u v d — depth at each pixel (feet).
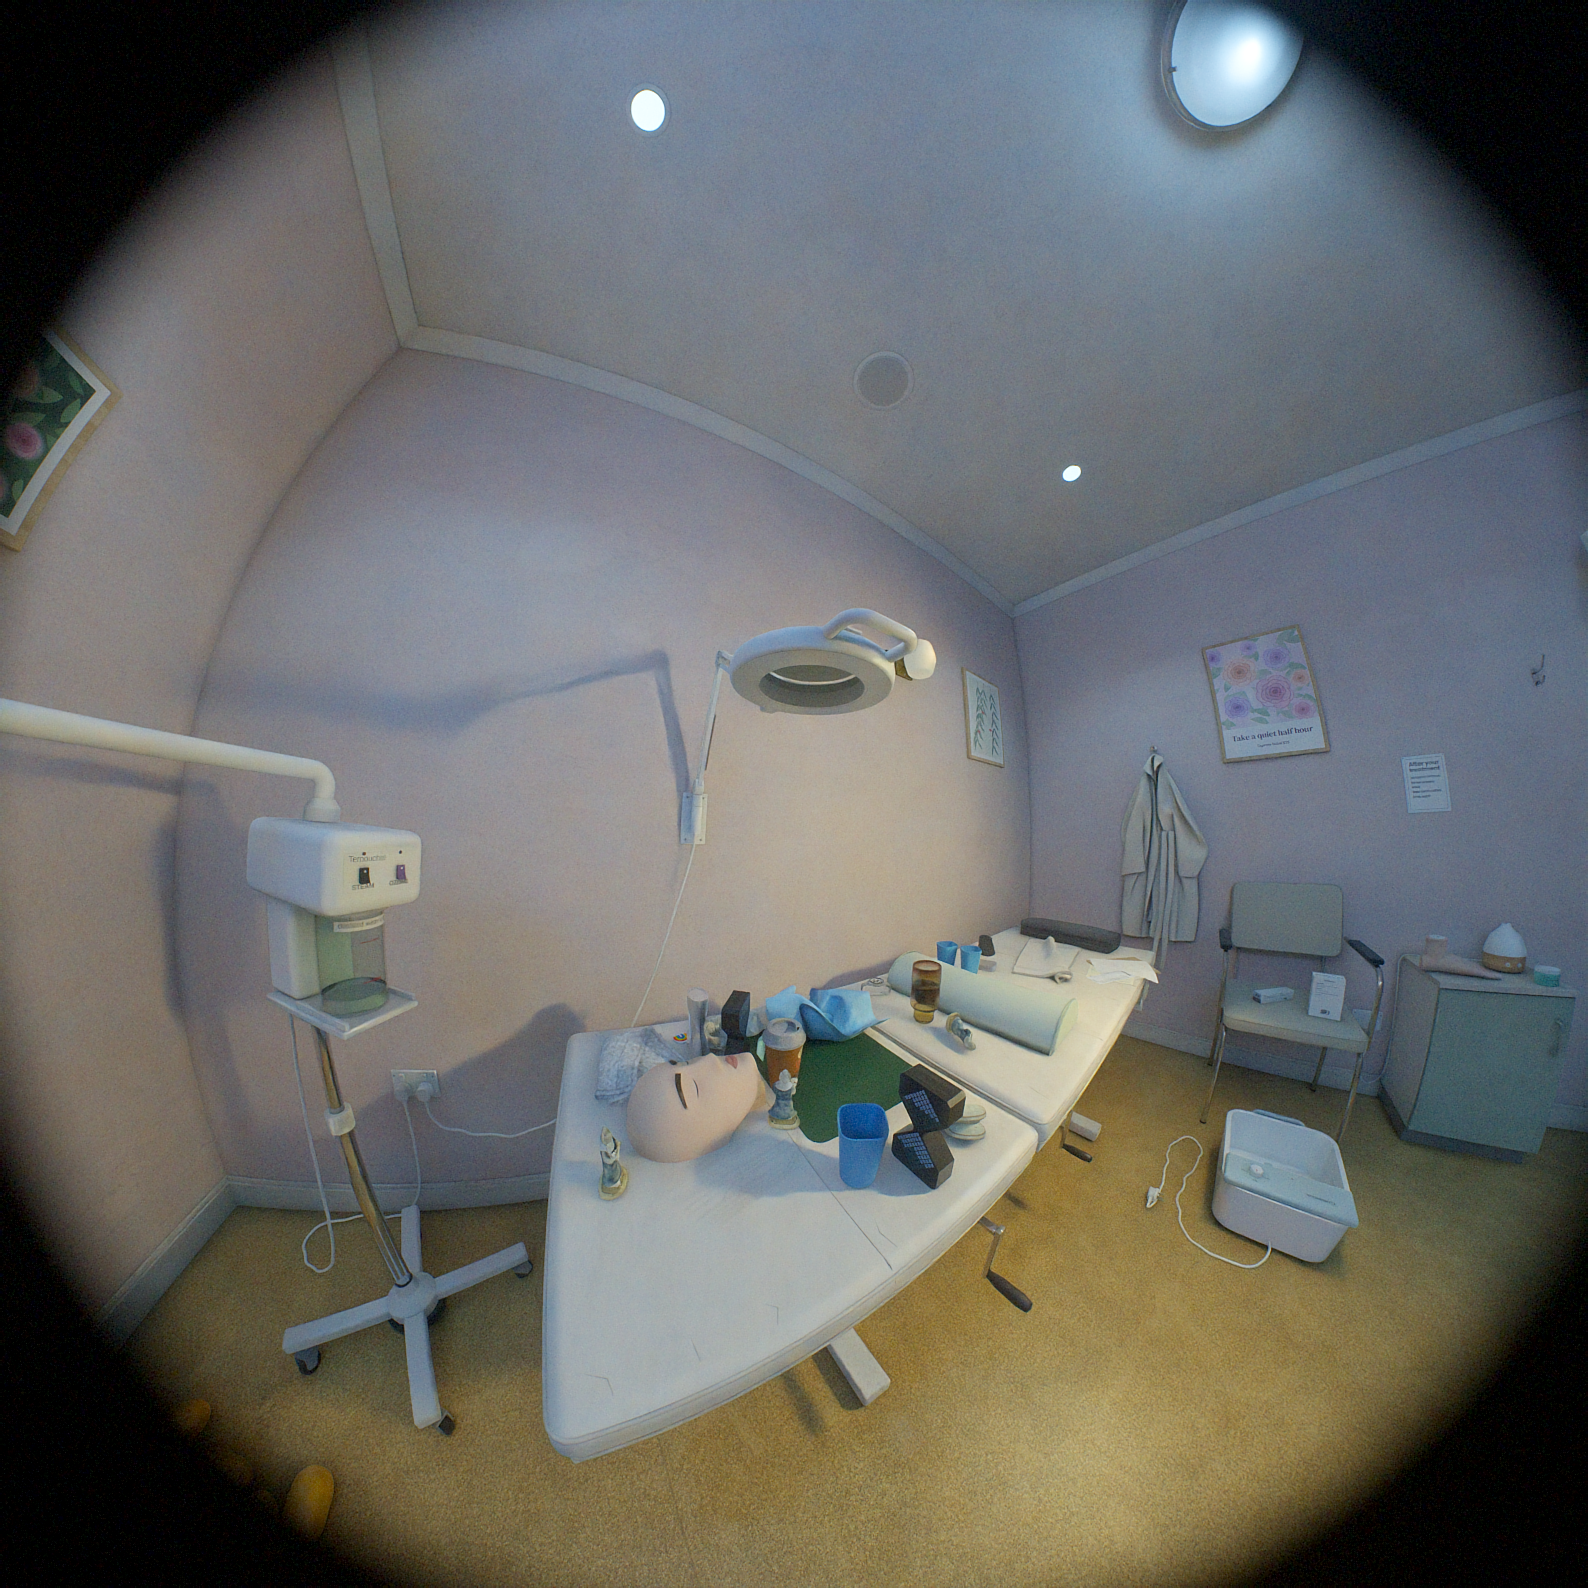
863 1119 1.198
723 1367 0.355
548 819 2.358
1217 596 3.520
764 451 3.660
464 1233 1.165
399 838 1.056
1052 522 4.402
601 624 2.651
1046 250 1.146
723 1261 0.673
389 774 1.698
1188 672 4.040
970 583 6.088
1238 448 2.112
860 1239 0.779
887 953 4.106
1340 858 2.161
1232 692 3.447
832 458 3.875
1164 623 4.314
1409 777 1.475
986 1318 1.062
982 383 2.581
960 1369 0.771
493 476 2.048
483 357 1.749
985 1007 2.286
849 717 4.062
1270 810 3.006
